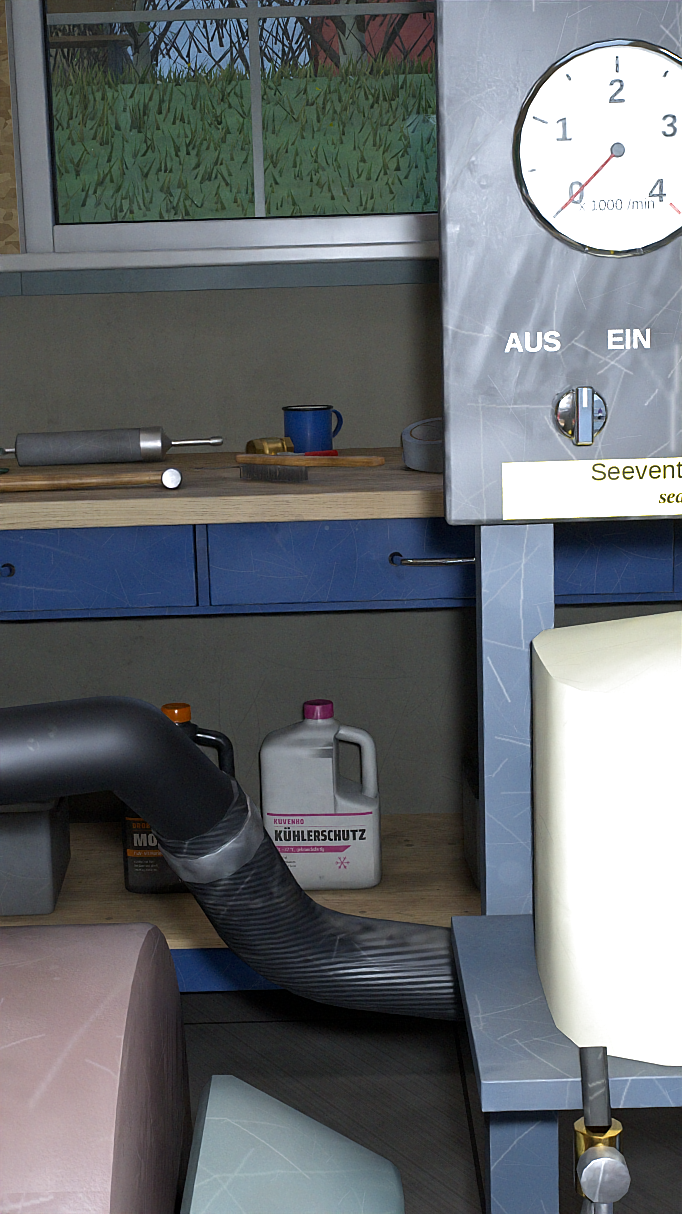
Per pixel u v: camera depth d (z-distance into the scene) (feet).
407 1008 3.657
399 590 7.970
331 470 8.710
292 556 7.944
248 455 8.306
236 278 9.782
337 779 8.916
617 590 7.966
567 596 8.019
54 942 2.600
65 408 9.938
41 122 9.799
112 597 7.981
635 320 2.933
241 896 3.469
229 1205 2.430
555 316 2.932
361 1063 8.732
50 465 9.457
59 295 9.825
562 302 2.928
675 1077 2.528
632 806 2.514
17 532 7.928
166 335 9.862
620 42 2.822
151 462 9.451
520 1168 3.297
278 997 9.589
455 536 7.925
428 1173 7.618
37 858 8.612
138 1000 2.488
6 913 8.658
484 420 2.964
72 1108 2.267
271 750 8.797
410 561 7.810
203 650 10.187
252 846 3.438
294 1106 8.289
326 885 8.885
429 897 8.753
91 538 7.932
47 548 7.941
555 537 7.924
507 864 3.190
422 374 9.896
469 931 3.126
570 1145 7.829
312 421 9.515
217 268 9.772
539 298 2.927
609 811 2.532
